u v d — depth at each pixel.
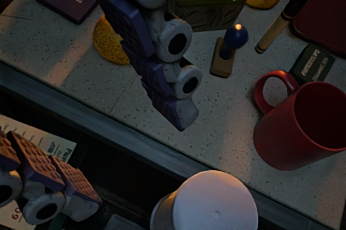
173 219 0.224
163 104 0.135
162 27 0.099
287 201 0.392
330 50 0.490
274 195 0.392
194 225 0.225
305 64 0.451
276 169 0.405
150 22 0.095
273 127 0.362
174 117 0.136
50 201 0.112
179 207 0.228
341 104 0.359
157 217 0.306
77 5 0.419
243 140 0.411
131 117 0.392
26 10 0.418
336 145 0.359
